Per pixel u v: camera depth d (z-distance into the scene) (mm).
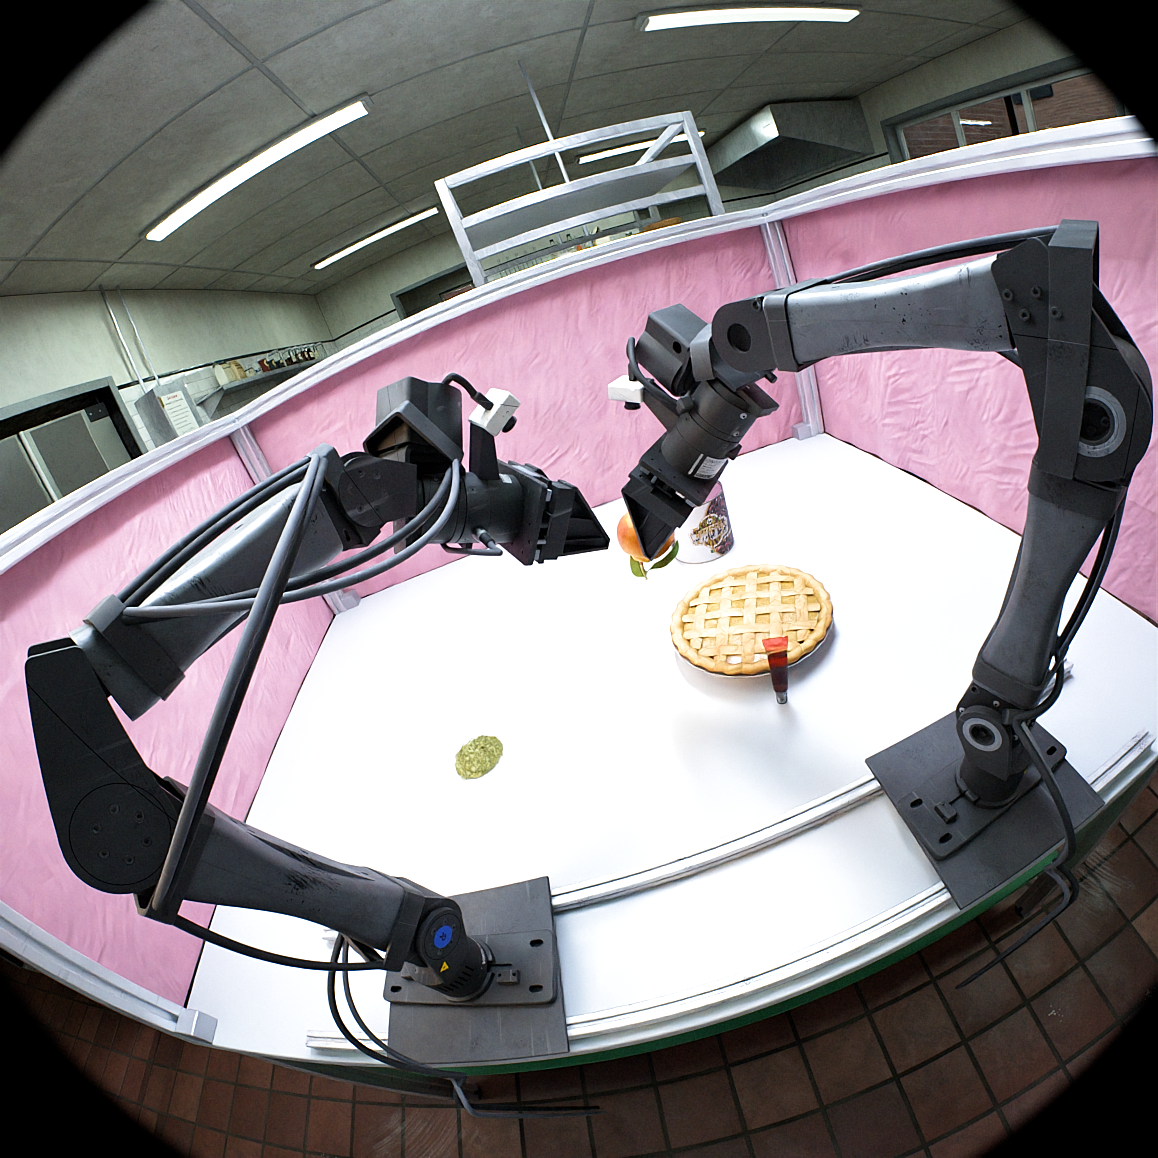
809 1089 594
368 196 2552
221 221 1799
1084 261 122
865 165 3061
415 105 1628
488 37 1255
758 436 1246
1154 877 542
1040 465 192
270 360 3055
